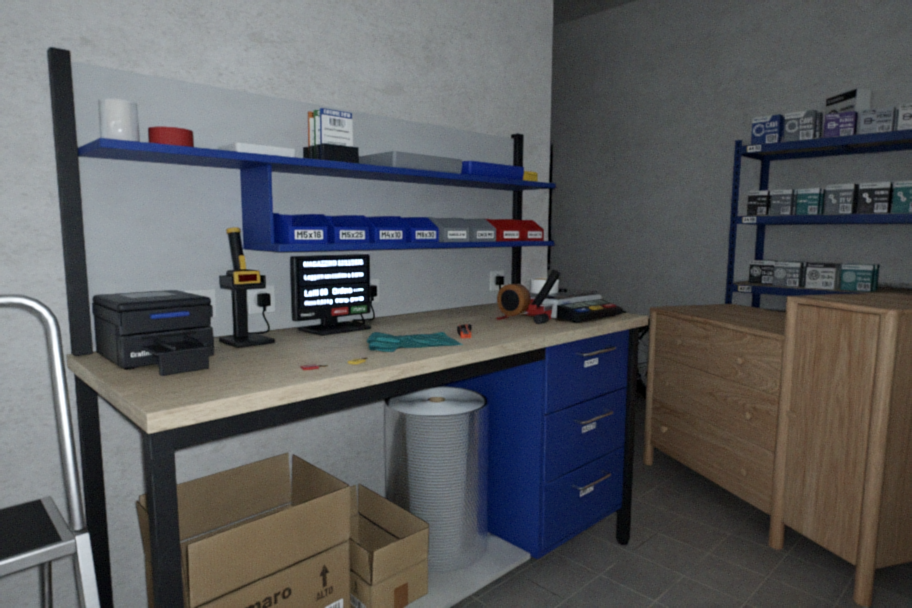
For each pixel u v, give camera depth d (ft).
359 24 6.347
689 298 12.845
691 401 8.761
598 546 7.327
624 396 7.089
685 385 8.884
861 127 9.216
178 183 5.097
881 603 6.223
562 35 14.649
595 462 6.760
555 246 15.350
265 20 5.620
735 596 6.332
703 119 12.301
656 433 9.637
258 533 4.281
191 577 3.964
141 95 4.833
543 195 8.851
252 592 4.311
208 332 4.497
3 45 4.279
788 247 11.330
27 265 4.500
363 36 6.396
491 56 7.801
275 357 4.603
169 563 3.424
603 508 6.986
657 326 9.520
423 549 5.353
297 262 5.520
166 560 3.410
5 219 4.380
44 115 4.487
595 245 14.465
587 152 14.409
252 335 5.311
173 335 4.317
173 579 3.449
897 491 6.148
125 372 4.097
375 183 6.545
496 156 7.878
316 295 5.694
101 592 4.857
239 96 5.397
